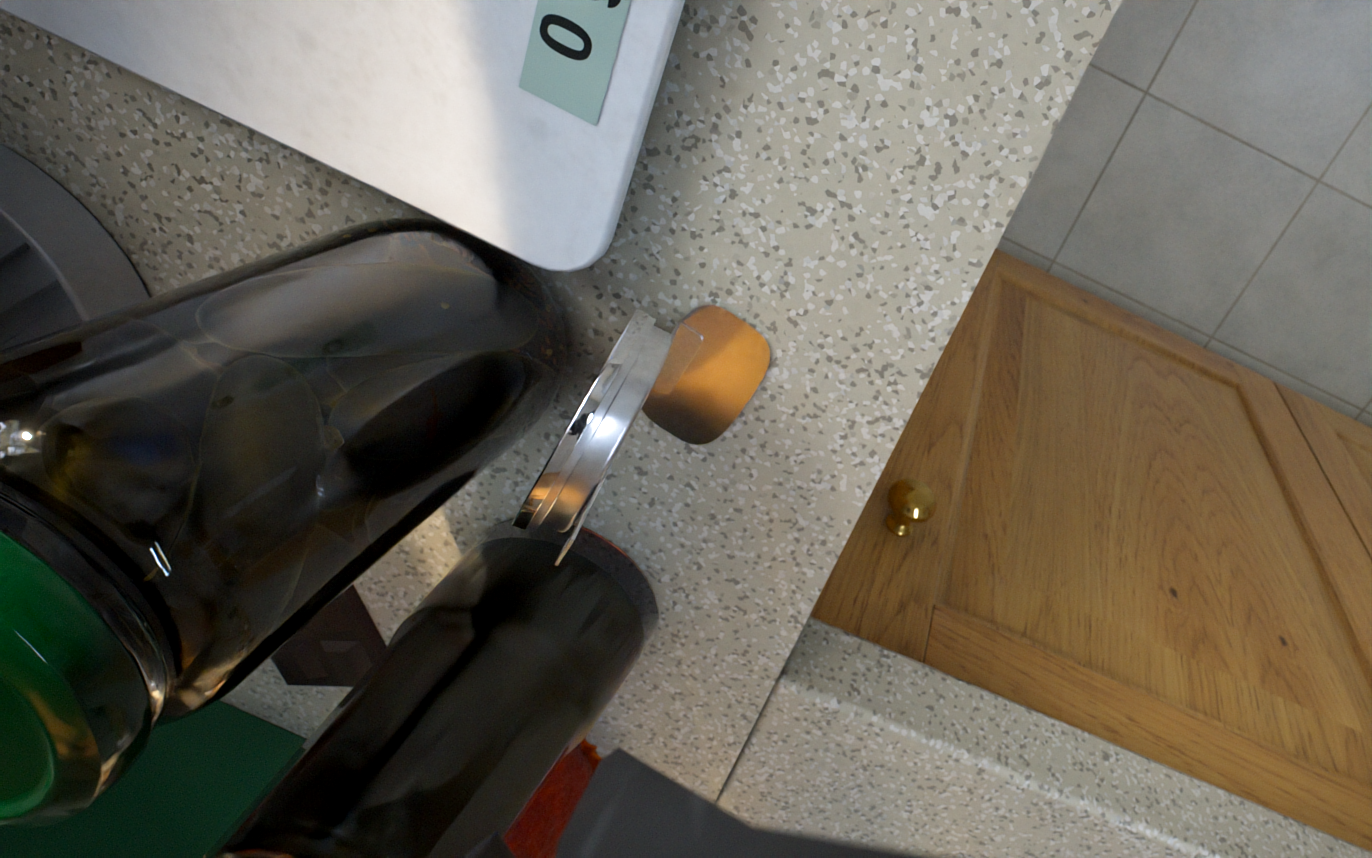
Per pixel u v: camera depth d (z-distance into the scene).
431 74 0.212
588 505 0.192
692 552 0.301
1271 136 1.090
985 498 0.568
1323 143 1.087
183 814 0.336
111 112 0.247
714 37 0.218
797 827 0.368
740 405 0.268
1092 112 1.102
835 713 0.332
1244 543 0.669
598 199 0.223
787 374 0.262
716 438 0.275
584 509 0.195
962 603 0.472
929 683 0.359
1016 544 0.532
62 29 0.217
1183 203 1.143
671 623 0.319
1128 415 0.783
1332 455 0.936
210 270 0.268
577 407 0.277
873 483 0.278
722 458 0.280
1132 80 1.078
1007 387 0.726
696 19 0.216
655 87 0.209
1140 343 0.992
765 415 0.270
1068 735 0.369
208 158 0.250
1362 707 0.553
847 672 0.345
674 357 0.262
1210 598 0.579
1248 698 0.507
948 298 0.244
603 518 0.298
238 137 0.246
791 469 0.279
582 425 0.191
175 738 0.353
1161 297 1.209
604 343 0.265
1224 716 0.489
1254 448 0.865
